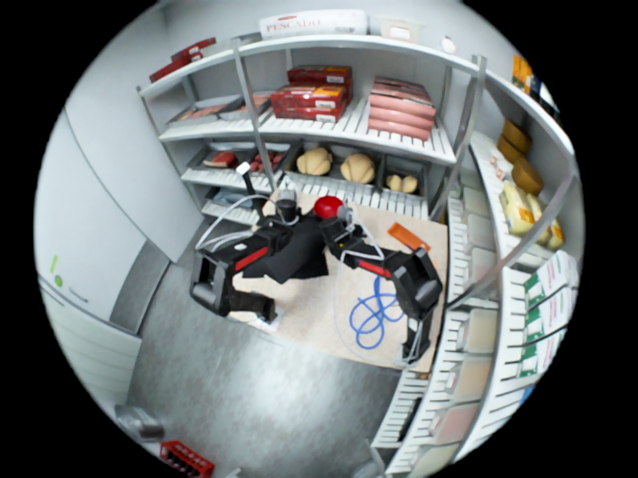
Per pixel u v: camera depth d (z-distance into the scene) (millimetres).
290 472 650
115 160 923
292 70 864
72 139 506
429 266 363
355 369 1182
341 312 712
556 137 144
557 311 155
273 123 927
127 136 954
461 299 646
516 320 307
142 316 1436
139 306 1406
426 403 518
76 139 517
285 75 1070
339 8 591
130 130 959
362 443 803
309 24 487
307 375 1190
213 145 1599
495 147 739
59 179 490
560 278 181
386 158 1207
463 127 840
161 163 1368
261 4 617
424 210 1061
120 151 941
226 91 1259
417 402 791
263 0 588
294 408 1041
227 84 1202
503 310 348
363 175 1144
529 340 230
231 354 1298
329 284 778
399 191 1019
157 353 1259
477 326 546
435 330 615
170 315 1481
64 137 417
